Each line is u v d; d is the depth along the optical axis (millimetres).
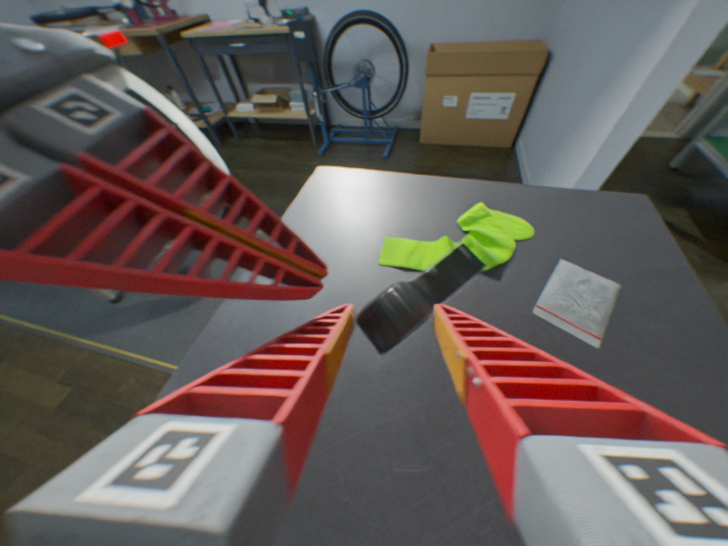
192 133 798
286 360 94
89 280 93
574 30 1351
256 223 125
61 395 1079
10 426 1018
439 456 244
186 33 1823
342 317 141
